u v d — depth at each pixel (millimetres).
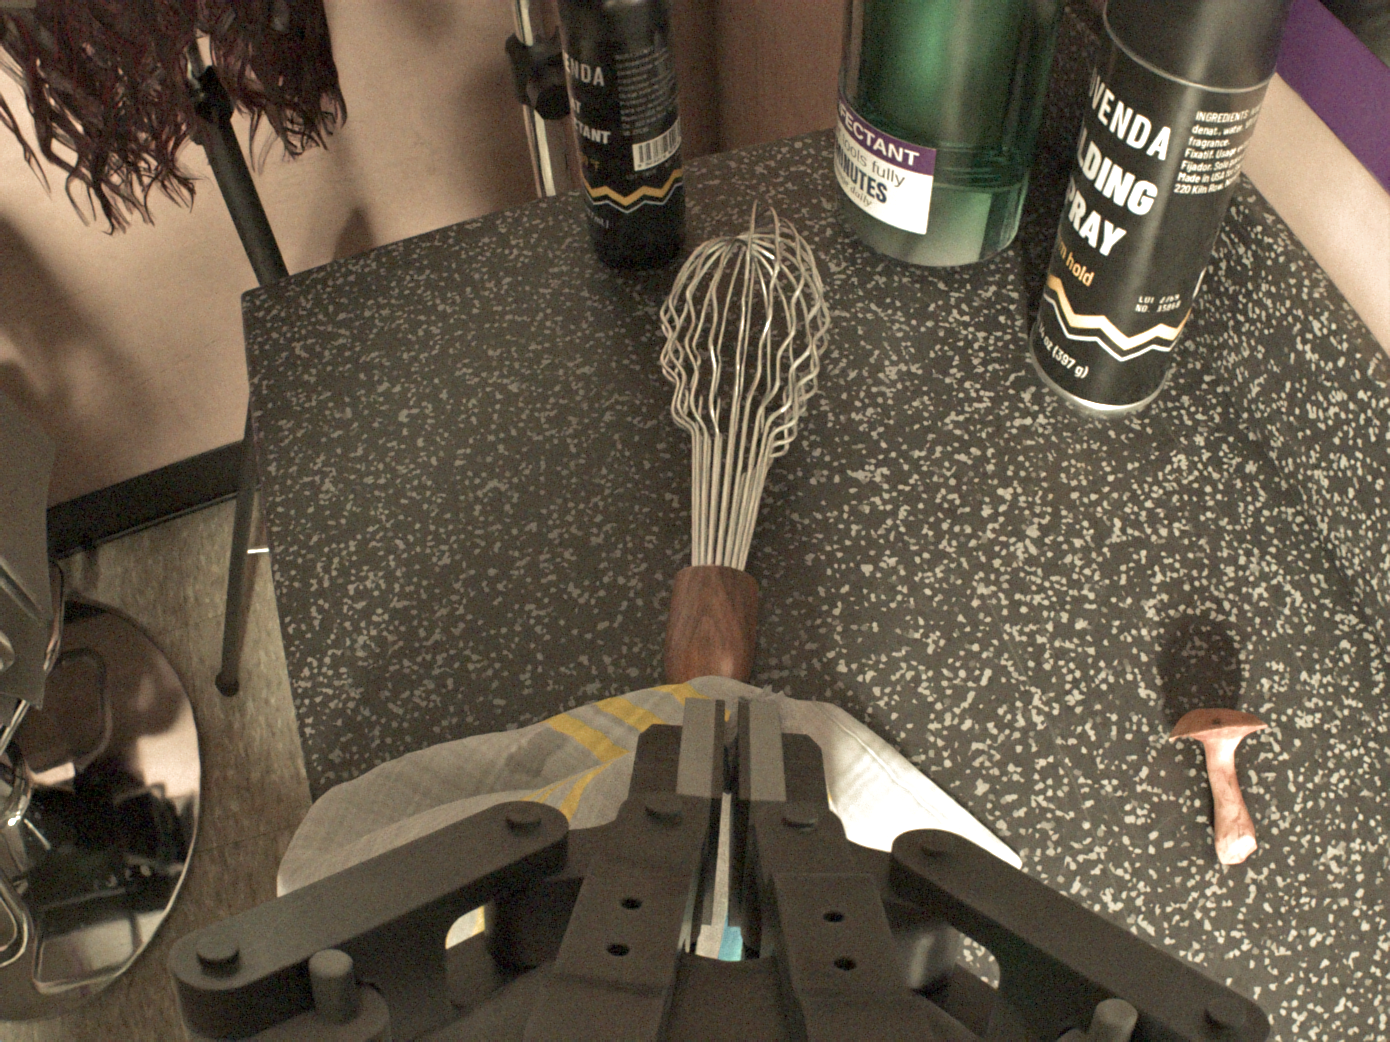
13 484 893
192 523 1505
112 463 1392
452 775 412
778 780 173
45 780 1256
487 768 407
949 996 153
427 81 1128
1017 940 135
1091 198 424
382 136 1164
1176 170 388
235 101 654
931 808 415
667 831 154
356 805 415
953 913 143
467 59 1123
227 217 1169
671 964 119
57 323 1181
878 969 120
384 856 142
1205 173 388
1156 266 429
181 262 1192
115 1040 1139
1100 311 459
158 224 1138
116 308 1202
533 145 889
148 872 1232
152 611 1435
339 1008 119
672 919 127
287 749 1333
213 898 1234
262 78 652
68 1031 1140
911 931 151
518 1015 117
